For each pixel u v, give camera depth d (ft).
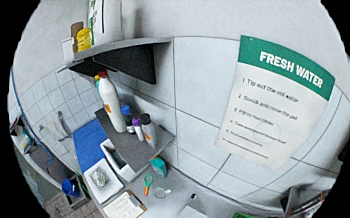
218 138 0.864
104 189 1.367
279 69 0.378
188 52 0.689
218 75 0.638
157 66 0.940
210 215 1.174
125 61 0.704
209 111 0.812
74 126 2.910
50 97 1.785
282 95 0.415
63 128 2.347
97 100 3.658
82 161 1.973
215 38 0.534
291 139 0.434
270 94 0.465
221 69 0.607
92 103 3.489
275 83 0.422
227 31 0.478
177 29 0.654
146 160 0.987
